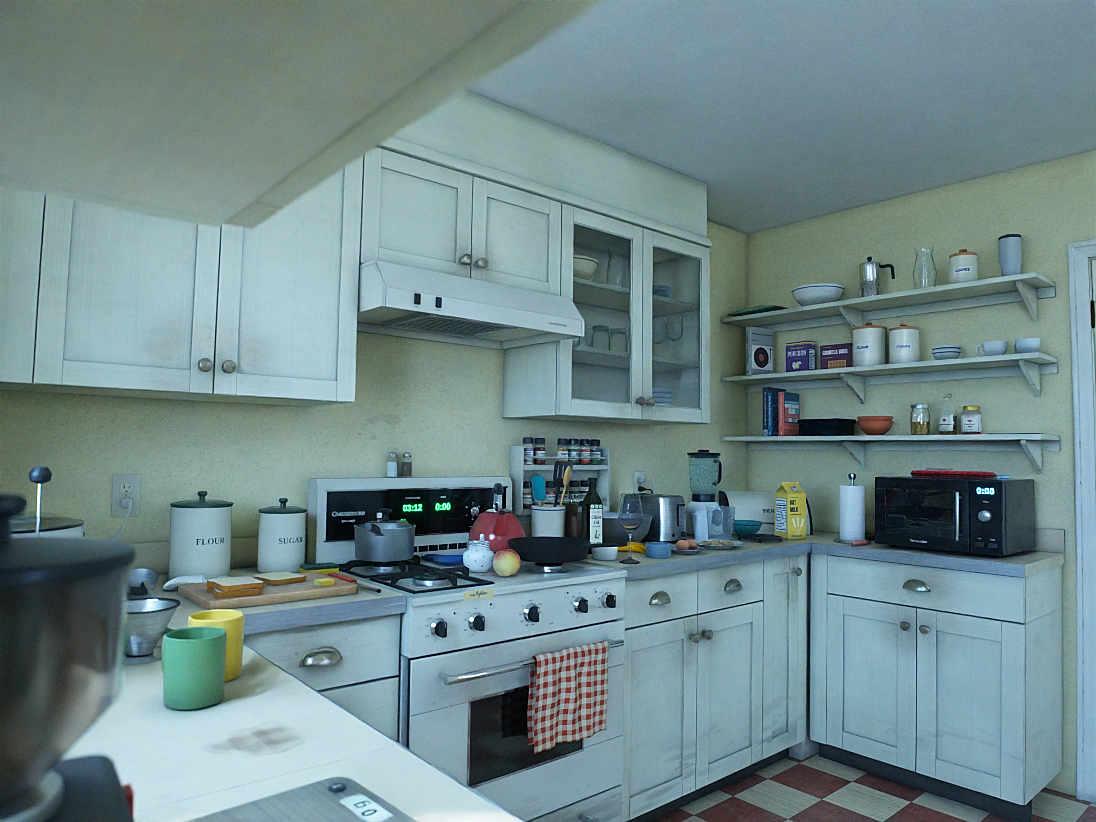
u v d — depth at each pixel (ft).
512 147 8.225
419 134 7.446
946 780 8.519
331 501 7.506
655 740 7.959
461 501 8.529
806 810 8.472
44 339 5.258
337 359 6.746
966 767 8.384
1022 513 8.830
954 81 7.419
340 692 5.636
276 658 5.329
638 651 7.833
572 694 6.660
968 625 8.450
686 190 10.204
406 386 8.424
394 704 5.929
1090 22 6.280
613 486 10.526
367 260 6.968
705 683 8.505
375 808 2.255
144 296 5.729
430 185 7.482
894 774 9.240
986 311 9.855
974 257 9.556
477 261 7.785
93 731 2.936
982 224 9.940
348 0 0.696
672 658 8.184
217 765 2.664
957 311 10.146
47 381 5.262
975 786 8.272
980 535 8.552
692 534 10.577
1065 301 9.135
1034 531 9.111
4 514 1.017
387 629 5.917
